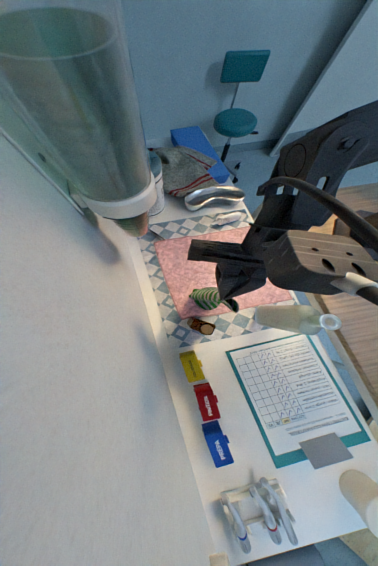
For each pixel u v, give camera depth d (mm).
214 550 280
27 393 64
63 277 112
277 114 1450
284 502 303
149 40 922
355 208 456
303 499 308
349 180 1641
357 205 458
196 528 221
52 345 84
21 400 61
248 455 326
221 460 298
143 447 146
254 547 289
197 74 1097
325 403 349
